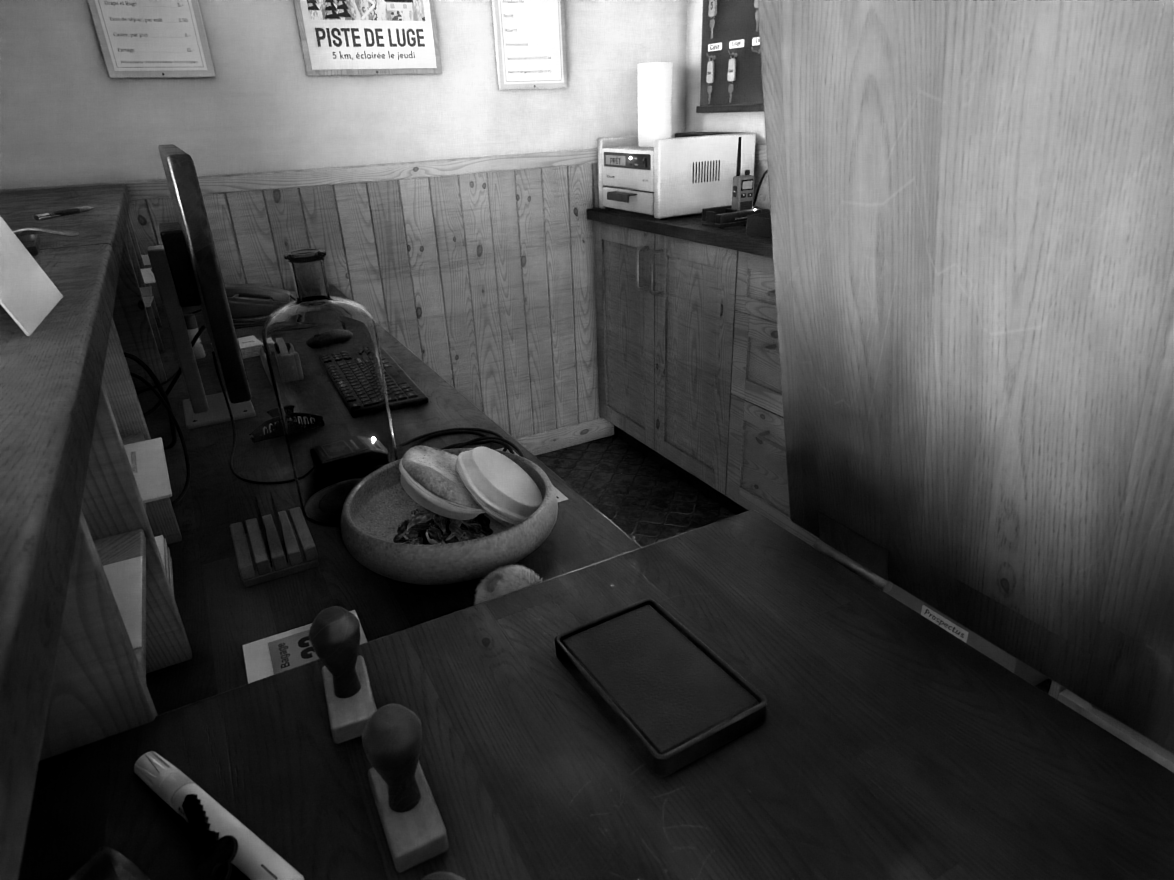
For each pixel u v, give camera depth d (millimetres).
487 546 751
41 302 624
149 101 1918
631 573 573
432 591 799
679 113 2652
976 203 366
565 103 2440
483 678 474
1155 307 315
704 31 2450
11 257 616
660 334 2419
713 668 453
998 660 1613
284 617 769
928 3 349
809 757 407
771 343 1957
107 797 404
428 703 456
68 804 402
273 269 2192
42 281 655
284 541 854
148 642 688
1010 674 459
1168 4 273
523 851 363
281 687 475
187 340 1247
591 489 2601
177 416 1310
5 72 1773
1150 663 384
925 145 378
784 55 434
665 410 2510
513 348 2662
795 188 467
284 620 765
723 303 2095
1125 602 382
